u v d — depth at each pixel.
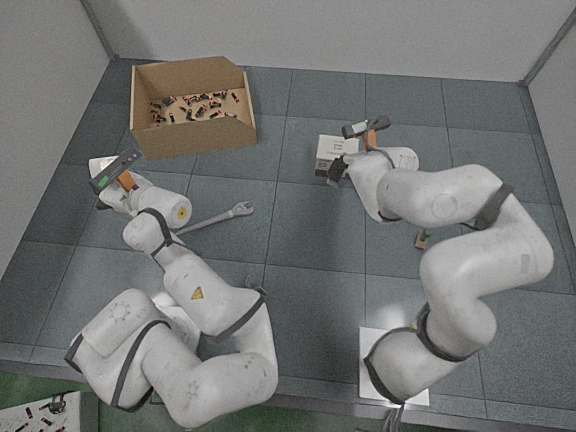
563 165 1.205
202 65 1.350
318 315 1.033
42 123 1.212
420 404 0.911
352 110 1.406
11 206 1.115
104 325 0.709
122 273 1.103
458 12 1.244
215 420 1.682
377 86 1.467
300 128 1.367
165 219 0.761
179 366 0.607
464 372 0.956
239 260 1.117
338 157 1.171
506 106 1.403
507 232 0.488
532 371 0.955
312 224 1.173
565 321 1.014
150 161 1.305
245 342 0.664
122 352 0.653
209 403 0.516
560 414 0.907
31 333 1.023
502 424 0.901
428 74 1.477
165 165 1.295
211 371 0.541
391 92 1.449
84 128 1.385
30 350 1.001
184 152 1.304
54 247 1.149
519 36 1.295
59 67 1.268
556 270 1.085
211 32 1.418
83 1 1.340
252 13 1.330
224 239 1.152
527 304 1.039
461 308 0.458
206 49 1.489
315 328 1.016
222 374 0.541
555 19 1.229
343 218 1.181
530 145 1.311
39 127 1.200
